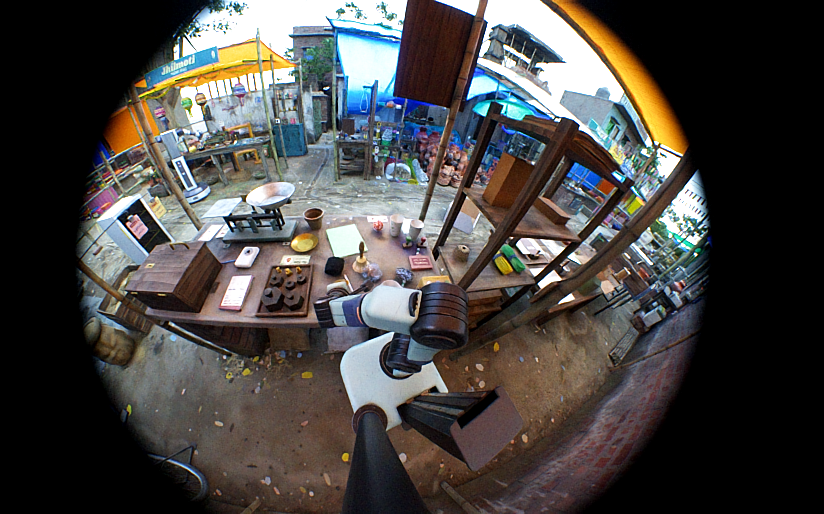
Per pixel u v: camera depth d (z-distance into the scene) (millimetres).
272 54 1715
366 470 78
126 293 675
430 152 3657
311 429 844
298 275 649
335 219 993
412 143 3886
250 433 720
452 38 414
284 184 745
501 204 587
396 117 4922
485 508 417
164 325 500
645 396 483
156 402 563
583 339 1521
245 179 2868
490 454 127
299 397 966
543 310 569
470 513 380
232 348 907
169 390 670
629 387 728
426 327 172
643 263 1509
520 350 1405
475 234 2607
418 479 708
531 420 967
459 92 571
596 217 512
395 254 870
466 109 5299
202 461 473
